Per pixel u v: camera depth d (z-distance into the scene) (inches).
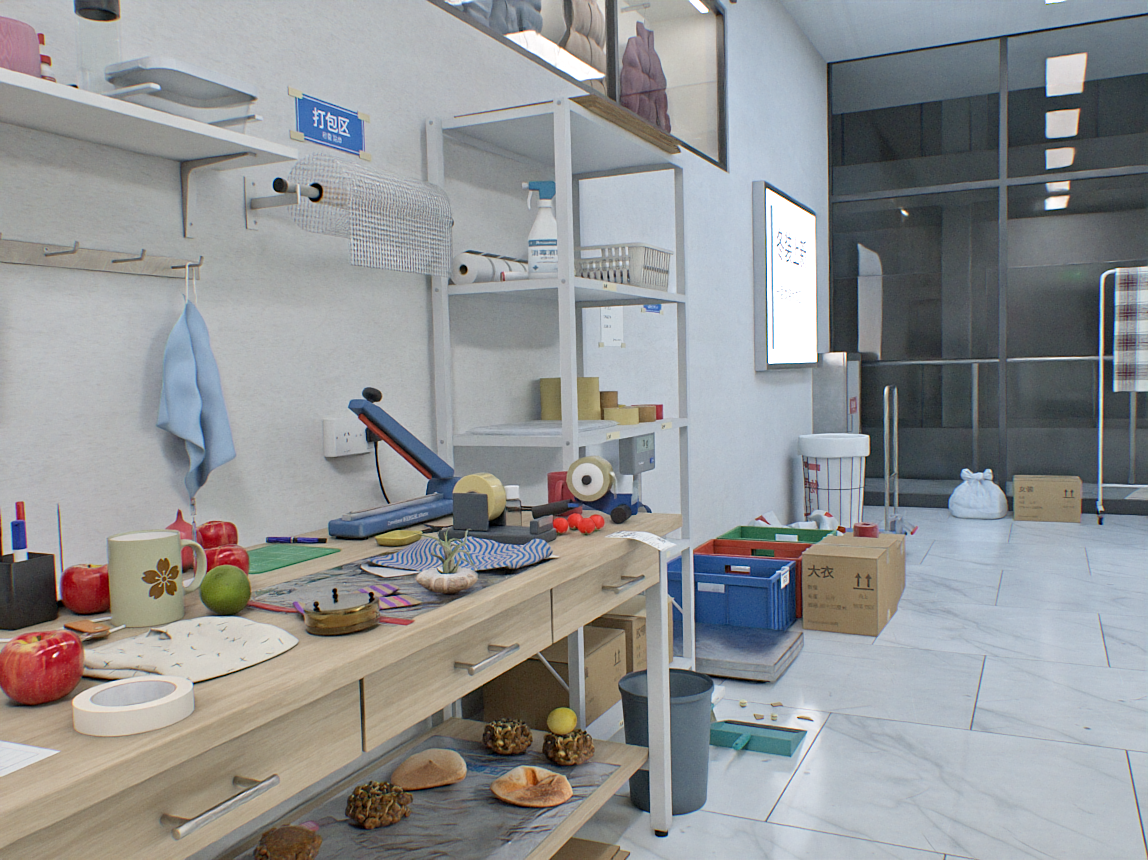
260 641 47.85
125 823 36.46
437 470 91.13
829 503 238.12
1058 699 123.62
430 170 101.17
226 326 77.58
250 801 42.20
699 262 183.29
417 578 59.96
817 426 271.75
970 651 144.75
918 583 189.36
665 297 119.40
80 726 38.01
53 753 35.99
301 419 85.45
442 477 91.97
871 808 94.95
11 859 32.43
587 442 99.27
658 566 86.64
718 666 133.59
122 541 53.61
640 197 156.50
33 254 62.55
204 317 75.55
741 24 207.62
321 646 49.25
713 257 190.98
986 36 268.21
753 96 216.39
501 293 114.10
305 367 85.88
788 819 93.12
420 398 101.71
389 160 96.70
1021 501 257.38
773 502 234.16
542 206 100.14
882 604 156.59
